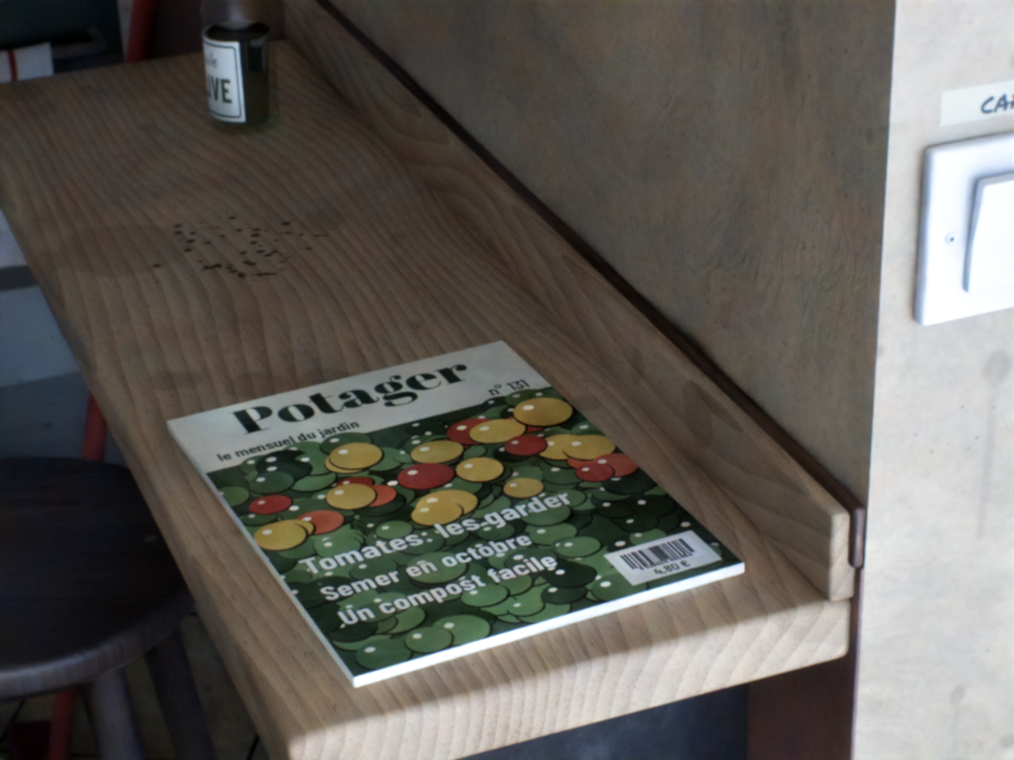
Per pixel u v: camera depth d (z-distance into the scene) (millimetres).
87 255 1475
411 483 1189
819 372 1083
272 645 1069
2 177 1601
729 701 1235
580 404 1275
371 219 1515
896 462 1057
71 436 3076
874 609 1093
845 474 1078
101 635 1578
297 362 1331
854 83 995
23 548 1690
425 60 1565
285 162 1610
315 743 1007
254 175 1590
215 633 1122
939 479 1072
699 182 1171
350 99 1705
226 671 2767
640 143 1235
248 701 1073
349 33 1704
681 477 1199
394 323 1373
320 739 1008
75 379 3226
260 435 1240
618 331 1277
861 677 1109
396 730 1021
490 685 1036
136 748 1637
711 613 1083
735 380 1178
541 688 1042
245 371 1322
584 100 1300
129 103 1725
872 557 1077
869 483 1057
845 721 1128
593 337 1317
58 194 1568
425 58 1564
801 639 1090
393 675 1043
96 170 1606
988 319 1040
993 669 1142
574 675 1047
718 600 1093
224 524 1169
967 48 970
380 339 1355
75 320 1391
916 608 1103
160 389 1305
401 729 1021
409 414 1257
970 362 1048
